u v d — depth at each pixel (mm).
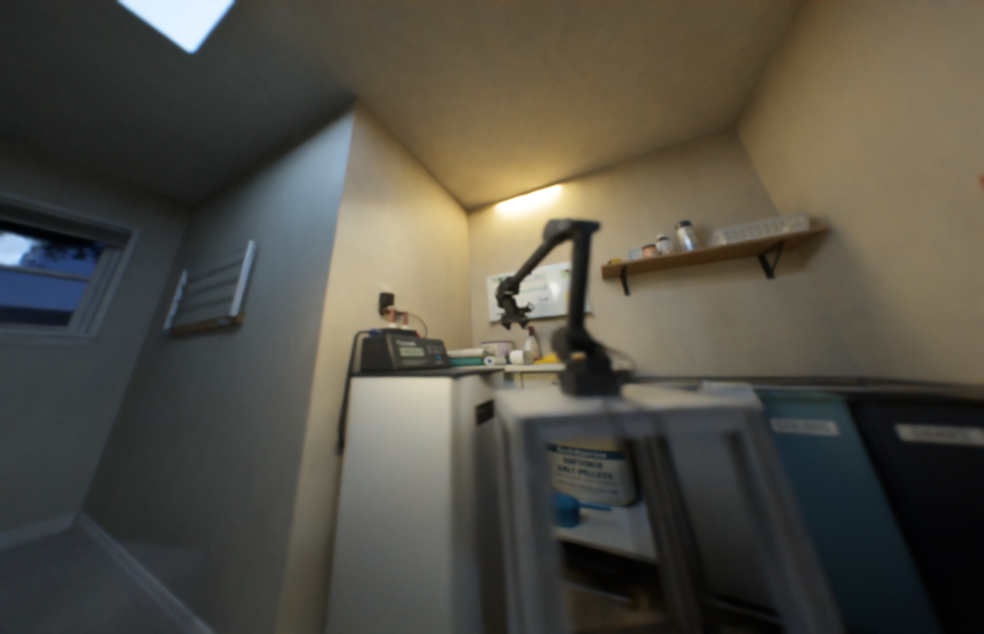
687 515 712
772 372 987
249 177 1396
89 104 1071
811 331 970
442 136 1280
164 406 1090
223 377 931
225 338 1007
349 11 815
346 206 913
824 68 805
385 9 813
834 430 632
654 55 963
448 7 814
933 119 595
